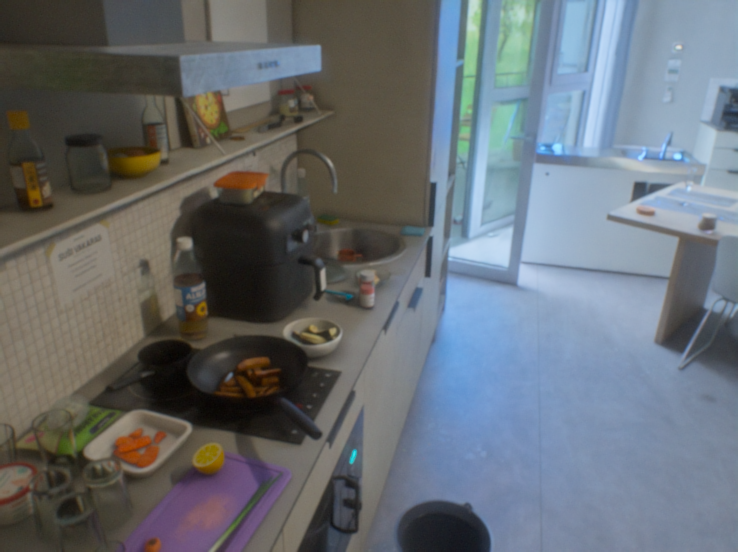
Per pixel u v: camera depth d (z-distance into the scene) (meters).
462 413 2.825
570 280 4.350
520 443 2.631
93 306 1.403
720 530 2.198
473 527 1.942
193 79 0.847
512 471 2.464
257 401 1.250
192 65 0.840
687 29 5.603
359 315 1.772
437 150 2.579
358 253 2.541
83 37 1.019
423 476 2.425
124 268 1.500
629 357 3.345
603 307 3.940
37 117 1.184
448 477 2.423
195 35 1.704
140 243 1.554
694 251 3.398
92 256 1.376
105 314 1.449
